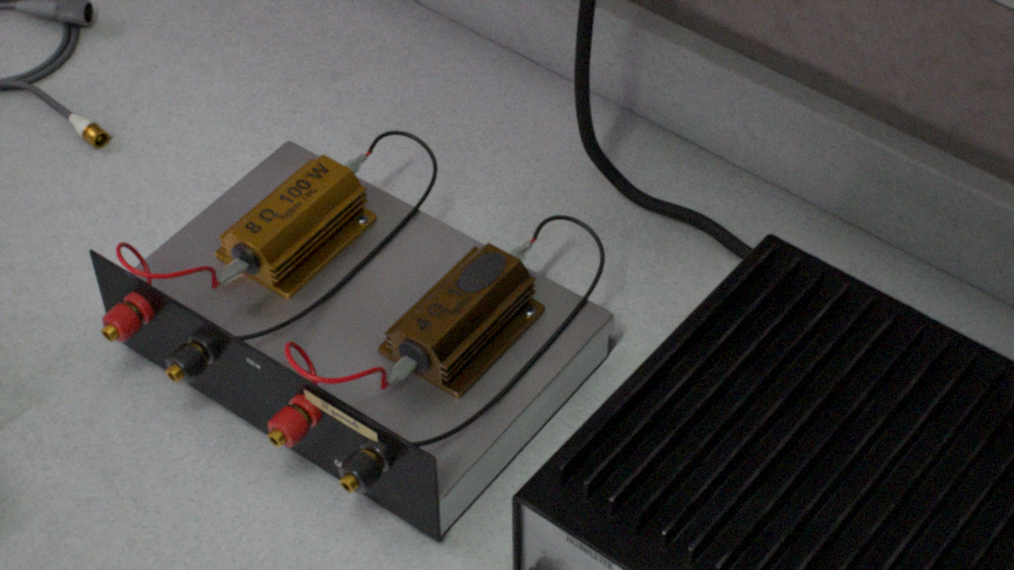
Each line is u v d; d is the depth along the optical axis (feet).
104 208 2.995
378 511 2.568
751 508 2.210
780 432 2.290
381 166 3.057
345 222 2.785
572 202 2.993
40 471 2.623
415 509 2.485
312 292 2.700
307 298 2.692
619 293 2.851
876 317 2.422
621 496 2.193
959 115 2.820
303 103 3.170
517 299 2.624
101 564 2.511
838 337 2.351
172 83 3.210
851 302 2.441
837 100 2.974
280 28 3.313
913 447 2.271
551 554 2.278
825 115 2.842
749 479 2.196
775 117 2.910
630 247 2.920
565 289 2.699
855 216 2.928
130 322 2.591
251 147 3.093
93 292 2.865
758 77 2.906
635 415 2.311
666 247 2.919
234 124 3.134
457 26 3.311
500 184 3.024
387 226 2.793
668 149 3.078
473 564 2.504
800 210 2.974
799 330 2.408
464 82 3.204
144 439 2.661
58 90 3.201
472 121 3.133
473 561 2.508
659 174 3.036
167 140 3.108
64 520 2.563
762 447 2.274
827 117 2.839
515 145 3.089
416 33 3.299
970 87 2.771
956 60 2.756
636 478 2.206
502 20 3.221
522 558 2.338
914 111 2.877
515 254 2.680
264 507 2.575
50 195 3.017
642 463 2.214
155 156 3.080
